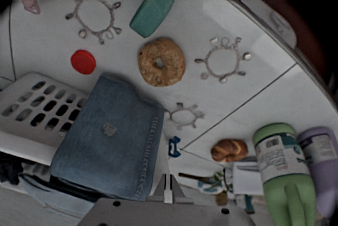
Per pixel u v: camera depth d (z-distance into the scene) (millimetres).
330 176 321
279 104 363
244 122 427
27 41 313
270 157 377
